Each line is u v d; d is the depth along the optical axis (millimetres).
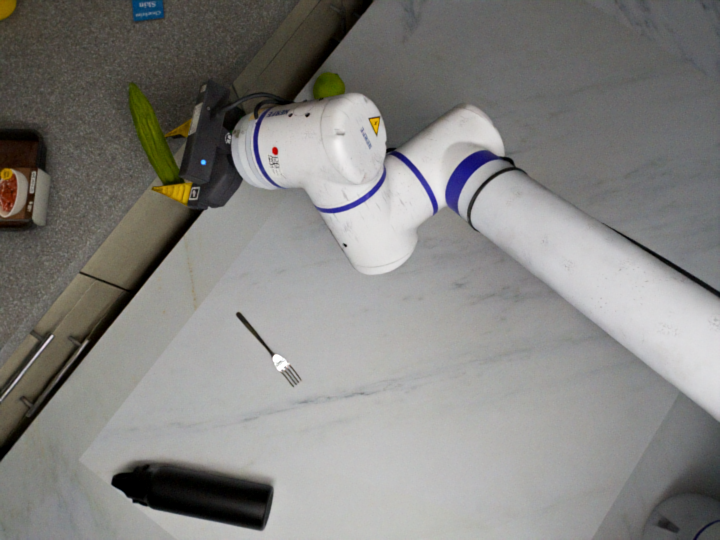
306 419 1087
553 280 567
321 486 1064
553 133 1203
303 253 1150
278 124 615
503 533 1051
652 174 1187
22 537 1045
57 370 1250
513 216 596
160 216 1237
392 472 1070
